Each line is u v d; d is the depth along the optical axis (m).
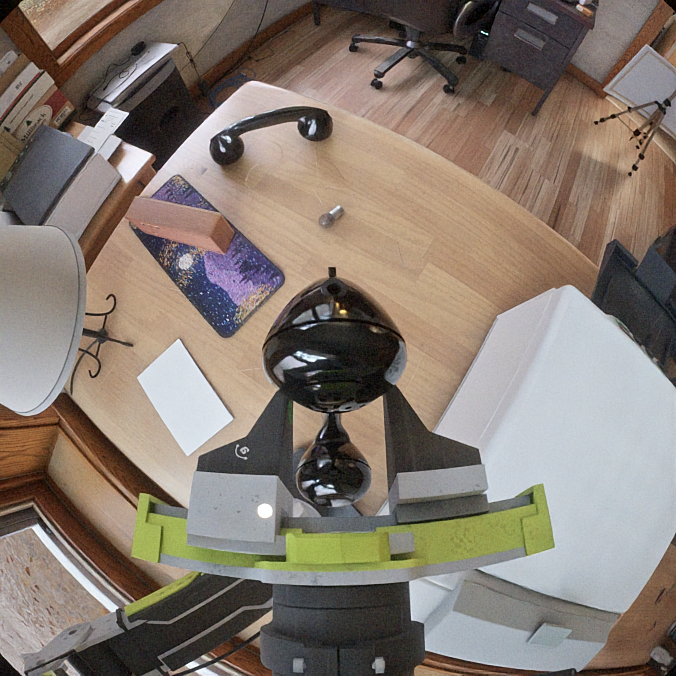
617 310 0.398
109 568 0.378
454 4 0.795
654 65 0.694
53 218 0.528
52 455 0.438
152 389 0.478
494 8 0.964
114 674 0.120
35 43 0.426
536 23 0.848
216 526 0.113
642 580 0.236
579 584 0.245
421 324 0.491
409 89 1.413
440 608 0.245
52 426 0.433
